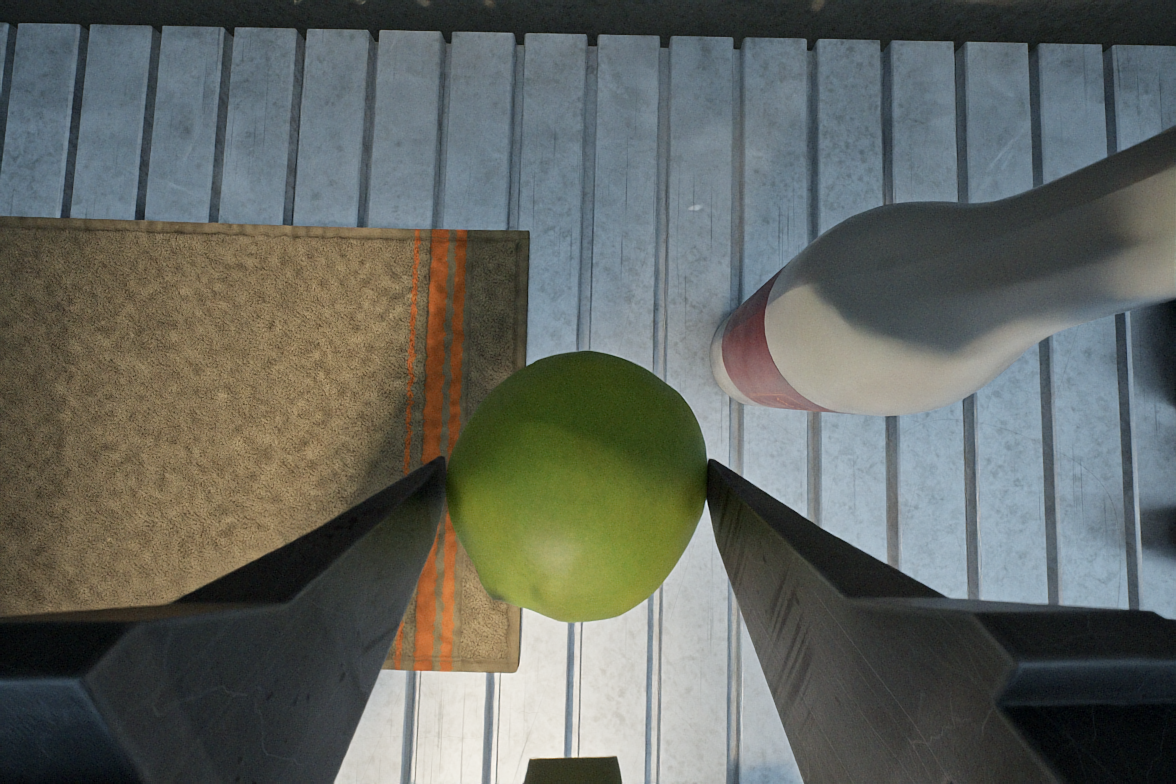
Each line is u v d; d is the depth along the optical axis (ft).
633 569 0.325
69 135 1.174
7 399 1.111
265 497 1.092
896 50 1.171
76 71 1.186
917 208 0.489
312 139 1.164
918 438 1.107
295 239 1.133
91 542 1.087
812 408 0.726
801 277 0.572
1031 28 1.476
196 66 1.178
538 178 1.154
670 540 0.341
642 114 1.163
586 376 0.357
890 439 1.136
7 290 1.128
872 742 0.217
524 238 1.130
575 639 1.118
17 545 1.088
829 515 1.096
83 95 1.175
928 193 1.146
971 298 0.394
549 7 1.437
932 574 1.086
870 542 1.091
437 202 1.186
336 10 1.465
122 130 1.168
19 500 1.095
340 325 1.118
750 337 0.756
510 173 1.180
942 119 1.159
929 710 0.185
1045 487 1.126
